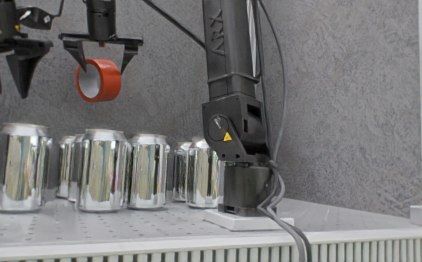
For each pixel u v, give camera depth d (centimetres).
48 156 48.3
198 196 57.3
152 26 98.7
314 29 85.0
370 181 66.6
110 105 92.5
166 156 55.0
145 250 30.7
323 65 81.0
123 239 33.0
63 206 54.4
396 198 61.3
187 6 103.5
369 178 66.9
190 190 58.3
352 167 70.9
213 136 43.7
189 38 103.0
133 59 95.9
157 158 53.5
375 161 66.0
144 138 53.8
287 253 36.6
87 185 48.2
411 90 60.3
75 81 89.5
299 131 86.9
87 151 48.8
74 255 28.5
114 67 81.2
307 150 83.7
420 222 50.9
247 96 45.8
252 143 45.0
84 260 28.8
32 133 46.2
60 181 64.4
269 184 43.1
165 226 40.5
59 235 33.3
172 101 99.4
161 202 53.7
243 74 45.6
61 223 39.7
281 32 97.7
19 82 55.0
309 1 87.6
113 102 92.9
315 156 81.0
